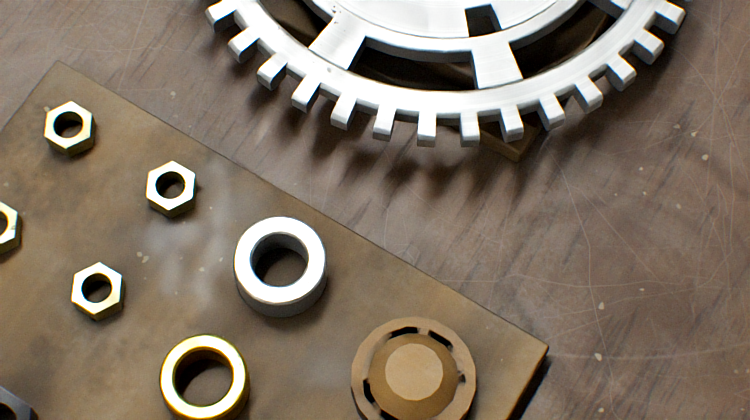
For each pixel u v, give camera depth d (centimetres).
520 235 41.8
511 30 41.6
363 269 40.5
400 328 39.0
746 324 40.9
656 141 43.0
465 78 42.0
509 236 41.8
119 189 41.4
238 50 41.3
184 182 41.3
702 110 43.4
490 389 39.2
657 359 40.4
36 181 41.5
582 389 40.1
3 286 40.3
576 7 42.3
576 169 42.7
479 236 41.8
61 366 39.4
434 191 42.3
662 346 40.6
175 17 44.5
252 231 39.7
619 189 42.4
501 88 40.9
